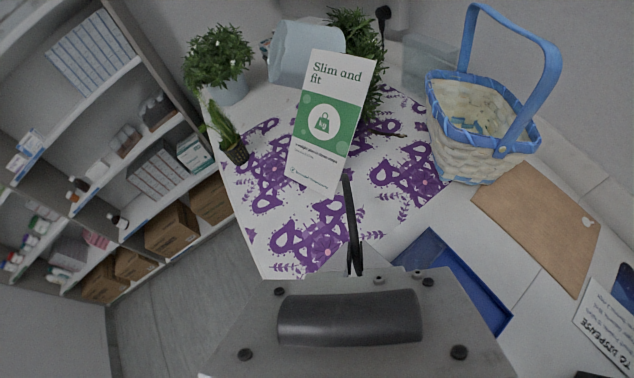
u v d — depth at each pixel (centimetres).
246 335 7.9
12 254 55.0
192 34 73.4
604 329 13.3
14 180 40.6
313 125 30.7
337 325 7.1
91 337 92.6
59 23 34.5
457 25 30.2
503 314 19.3
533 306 19.0
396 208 30.9
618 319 12.9
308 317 7.5
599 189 19.5
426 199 30.6
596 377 10.1
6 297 52.4
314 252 30.0
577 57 15.6
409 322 6.5
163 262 127.3
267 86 57.8
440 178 29.9
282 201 35.5
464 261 24.9
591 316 14.9
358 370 5.7
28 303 62.7
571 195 24.1
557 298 18.2
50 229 65.8
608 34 10.9
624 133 14.0
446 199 29.9
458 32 31.1
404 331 6.5
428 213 29.5
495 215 26.4
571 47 15.6
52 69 43.5
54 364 59.4
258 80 61.5
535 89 12.1
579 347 14.0
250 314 9.3
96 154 78.3
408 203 30.9
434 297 8.4
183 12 64.0
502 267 22.9
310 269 28.9
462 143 21.8
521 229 24.2
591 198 21.3
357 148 38.2
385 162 35.5
